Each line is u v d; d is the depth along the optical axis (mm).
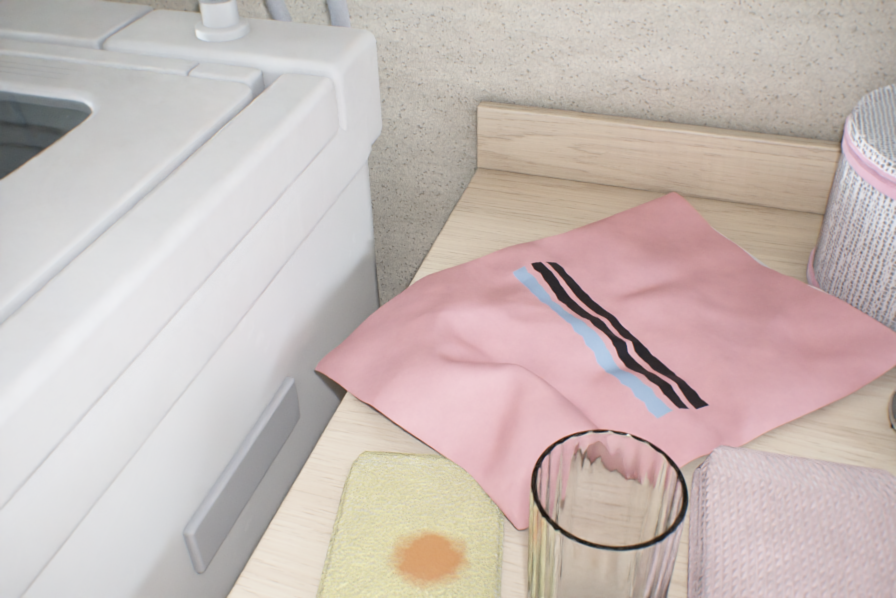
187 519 515
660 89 716
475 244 697
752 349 578
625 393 547
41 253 438
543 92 749
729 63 687
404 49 764
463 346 567
